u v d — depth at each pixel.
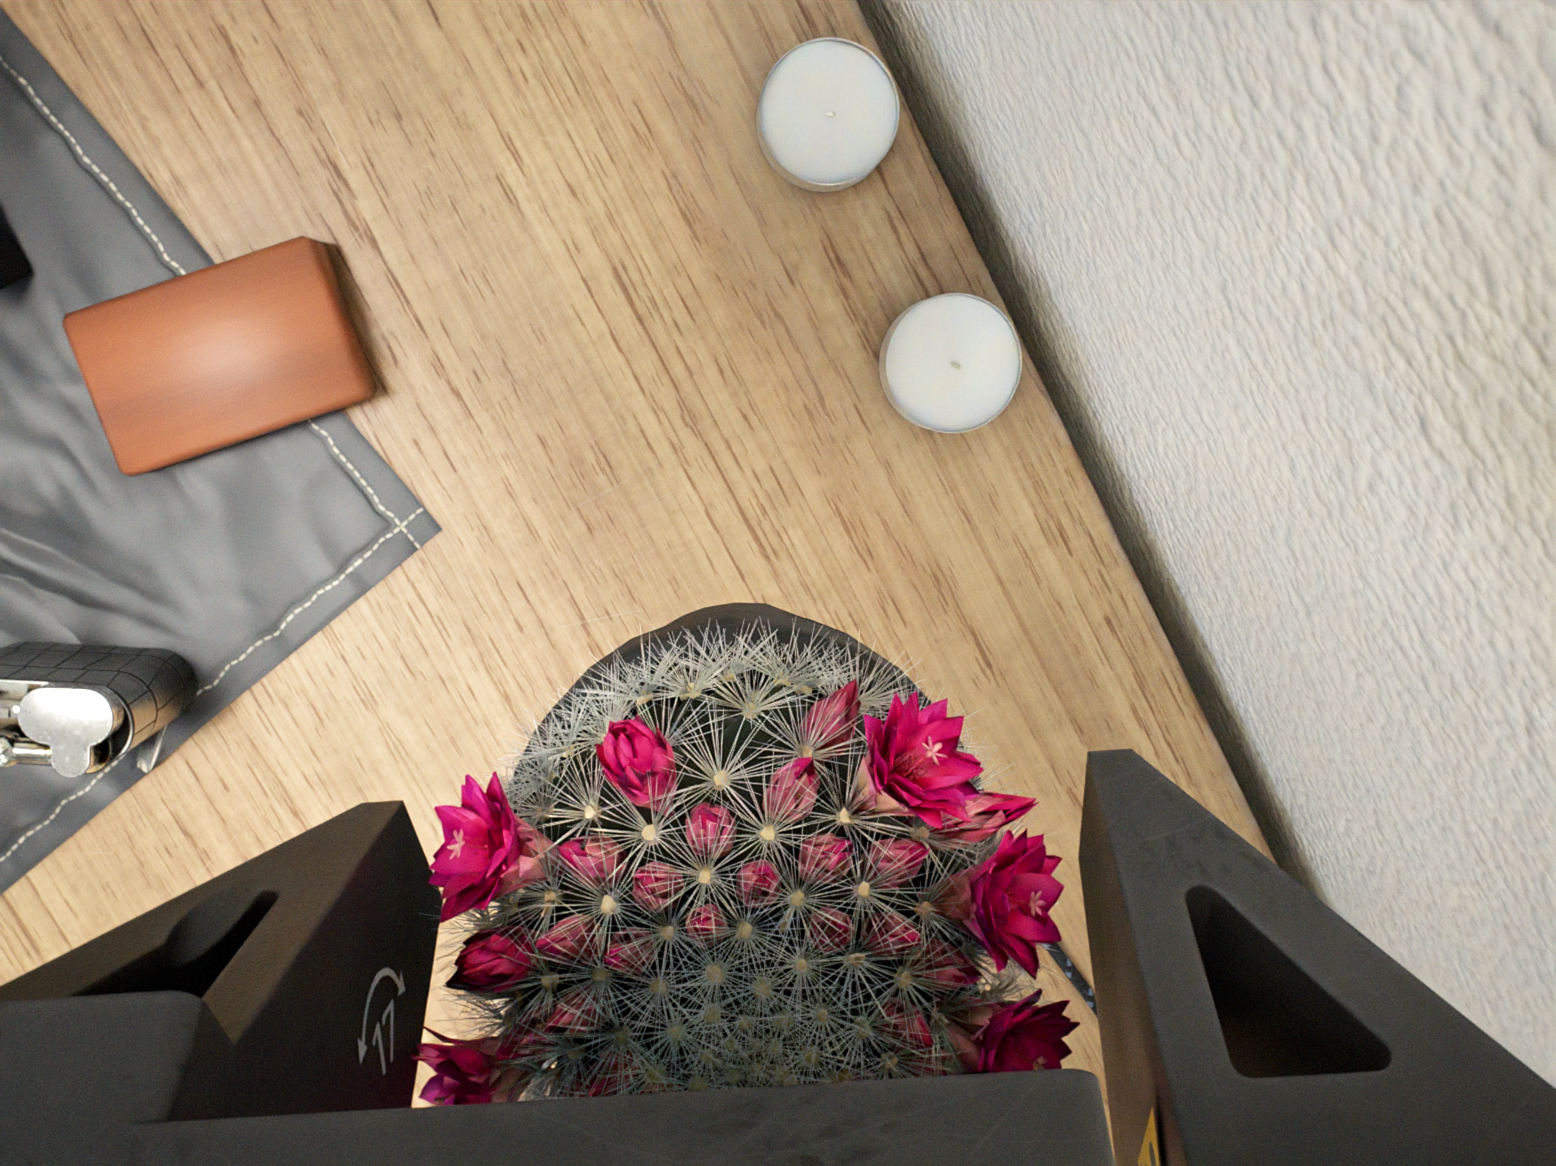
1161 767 0.443
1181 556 0.418
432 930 0.145
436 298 0.411
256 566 0.418
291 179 0.405
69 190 0.401
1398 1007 0.113
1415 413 0.237
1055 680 0.437
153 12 0.396
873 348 0.420
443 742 0.429
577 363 0.416
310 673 0.424
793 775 0.128
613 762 0.127
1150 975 0.117
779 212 0.413
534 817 0.132
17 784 0.423
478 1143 0.084
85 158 0.400
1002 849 0.128
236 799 0.428
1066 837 0.444
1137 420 0.391
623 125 0.408
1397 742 0.324
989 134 0.388
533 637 0.426
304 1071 0.110
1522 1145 0.104
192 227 0.405
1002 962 0.128
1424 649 0.283
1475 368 0.212
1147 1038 0.117
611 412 0.418
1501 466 0.219
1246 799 0.496
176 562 0.417
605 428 0.419
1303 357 0.268
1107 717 0.440
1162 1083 0.112
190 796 0.427
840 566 0.428
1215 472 0.350
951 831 0.134
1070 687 0.438
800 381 0.420
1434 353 0.221
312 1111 0.111
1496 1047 0.110
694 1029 0.128
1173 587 0.445
